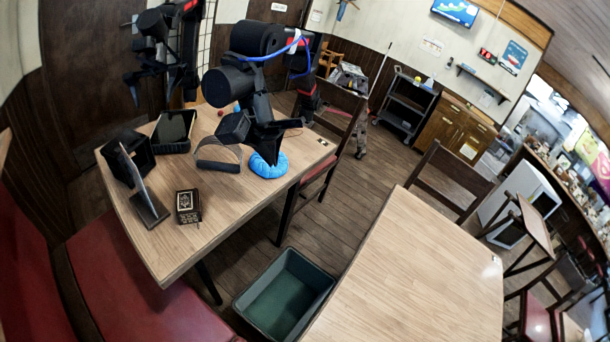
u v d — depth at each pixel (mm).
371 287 419
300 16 2112
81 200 830
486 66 1882
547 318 678
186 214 374
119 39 744
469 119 2006
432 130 2330
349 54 2806
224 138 292
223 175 522
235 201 478
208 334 440
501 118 2071
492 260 578
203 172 508
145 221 347
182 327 424
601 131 1364
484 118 1996
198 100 1561
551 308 713
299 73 538
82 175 938
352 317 361
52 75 420
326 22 2483
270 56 281
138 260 496
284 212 954
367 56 2689
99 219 508
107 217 531
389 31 2334
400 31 2259
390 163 2198
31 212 265
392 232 551
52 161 638
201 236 388
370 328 350
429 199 1950
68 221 637
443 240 583
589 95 1308
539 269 1691
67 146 741
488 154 4129
